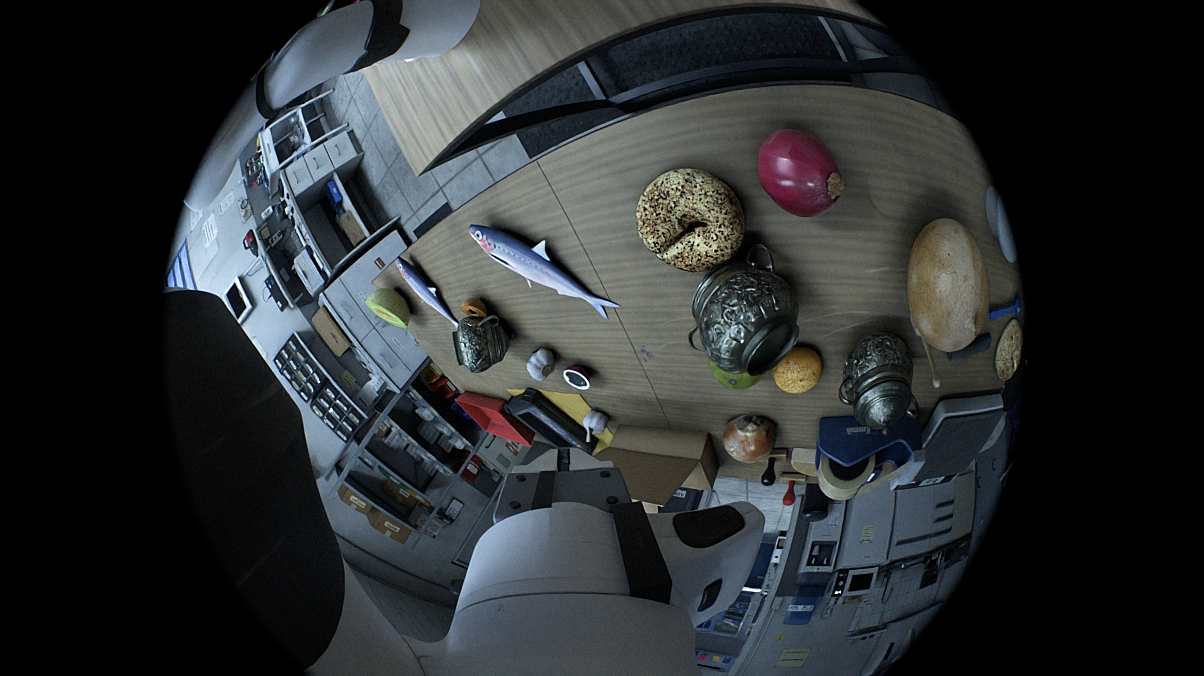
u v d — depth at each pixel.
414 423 2.508
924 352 0.217
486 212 0.410
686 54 0.641
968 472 0.681
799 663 0.904
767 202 0.242
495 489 3.219
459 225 0.453
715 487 2.892
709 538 0.094
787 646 1.163
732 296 0.244
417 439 2.517
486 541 0.097
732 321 0.242
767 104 0.170
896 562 0.854
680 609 0.068
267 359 1.314
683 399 0.525
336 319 1.604
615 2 0.131
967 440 0.156
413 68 0.230
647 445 0.610
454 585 0.095
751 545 0.097
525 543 0.087
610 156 0.282
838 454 0.333
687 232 0.293
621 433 0.666
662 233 0.287
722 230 0.254
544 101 0.986
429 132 0.320
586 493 0.158
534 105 1.014
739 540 0.093
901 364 0.201
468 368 0.554
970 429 0.146
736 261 0.281
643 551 0.081
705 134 0.223
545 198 0.355
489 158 1.313
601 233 0.362
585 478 0.175
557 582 0.068
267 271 1.205
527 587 0.066
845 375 0.276
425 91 0.263
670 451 0.573
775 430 0.449
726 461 0.617
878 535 1.199
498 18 0.164
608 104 0.805
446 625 1.828
